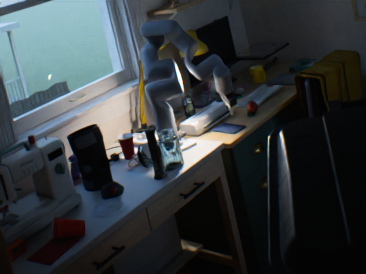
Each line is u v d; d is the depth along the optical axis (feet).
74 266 6.401
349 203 3.434
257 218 8.967
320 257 3.179
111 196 7.537
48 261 6.306
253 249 8.870
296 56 12.305
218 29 11.204
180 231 9.840
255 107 9.506
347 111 4.734
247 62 12.950
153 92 8.562
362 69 11.388
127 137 8.871
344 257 3.140
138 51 10.309
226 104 8.956
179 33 8.905
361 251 3.123
